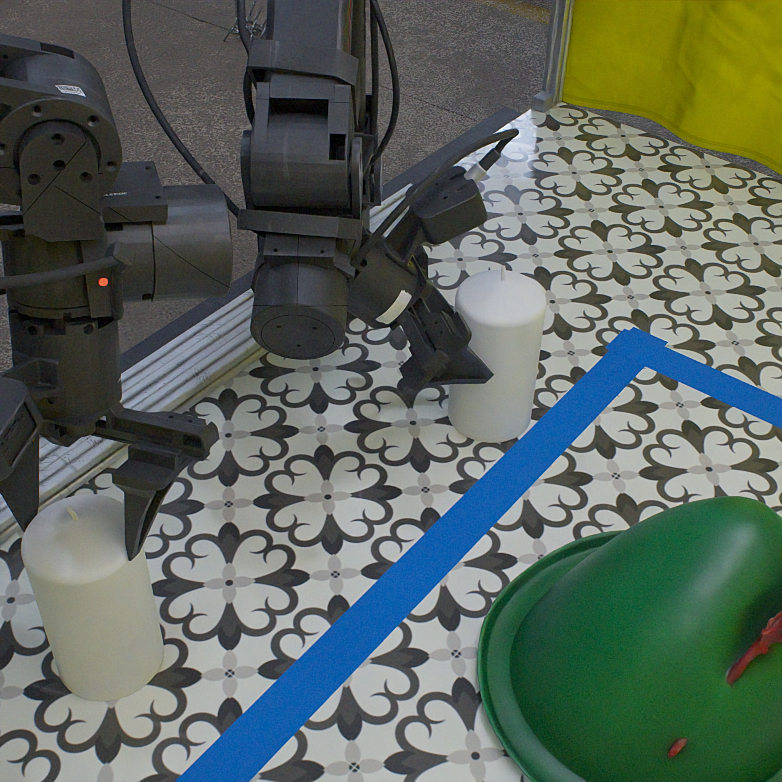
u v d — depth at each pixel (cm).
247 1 330.1
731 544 66.0
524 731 70.6
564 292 106.4
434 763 69.4
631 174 122.9
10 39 53.4
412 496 86.2
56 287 56.6
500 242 112.5
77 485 85.9
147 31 313.4
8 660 74.5
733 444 91.2
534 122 131.4
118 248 54.7
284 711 71.9
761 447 91.0
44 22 316.7
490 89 290.4
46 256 55.9
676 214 117.0
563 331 101.9
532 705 70.8
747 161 264.8
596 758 67.4
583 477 88.1
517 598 78.4
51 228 53.5
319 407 93.7
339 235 71.3
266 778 68.4
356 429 91.8
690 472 88.7
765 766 67.7
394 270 78.8
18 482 66.1
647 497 86.6
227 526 83.6
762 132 123.2
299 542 82.6
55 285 56.6
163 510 84.7
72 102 50.6
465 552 82.1
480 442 90.8
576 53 131.0
